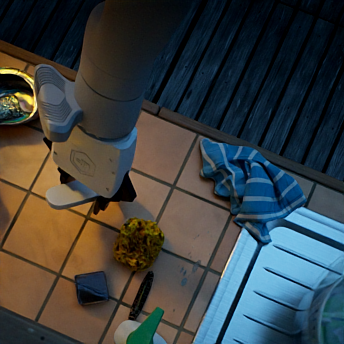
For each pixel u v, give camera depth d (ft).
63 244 2.112
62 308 2.064
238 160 2.133
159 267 2.101
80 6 5.674
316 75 5.576
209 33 5.611
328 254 2.136
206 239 2.126
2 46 2.272
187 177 2.175
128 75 1.156
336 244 2.131
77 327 2.051
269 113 5.445
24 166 2.172
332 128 5.426
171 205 2.151
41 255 2.102
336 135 5.414
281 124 5.426
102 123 1.323
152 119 2.223
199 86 5.493
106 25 0.997
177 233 2.129
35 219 2.130
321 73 5.544
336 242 2.127
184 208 2.150
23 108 2.197
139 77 1.182
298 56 5.647
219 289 2.075
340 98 5.494
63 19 5.611
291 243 2.142
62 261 2.099
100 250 2.110
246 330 2.072
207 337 2.043
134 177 2.171
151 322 1.373
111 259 2.104
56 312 2.060
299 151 5.372
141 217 2.139
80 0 5.657
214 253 2.121
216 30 5.680
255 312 2.086
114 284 2.085
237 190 2.042
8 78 2.183
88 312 2.062
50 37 5.568
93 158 1.525
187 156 2.198
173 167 2.183
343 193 2.179
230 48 5.664
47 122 1.253
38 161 2.177
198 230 2.133
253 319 2.073
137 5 0.916
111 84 1.183
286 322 2.081
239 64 5.546
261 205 2.032
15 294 2.071
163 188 2.164
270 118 5.521
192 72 5.525
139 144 2.200
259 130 5.408
